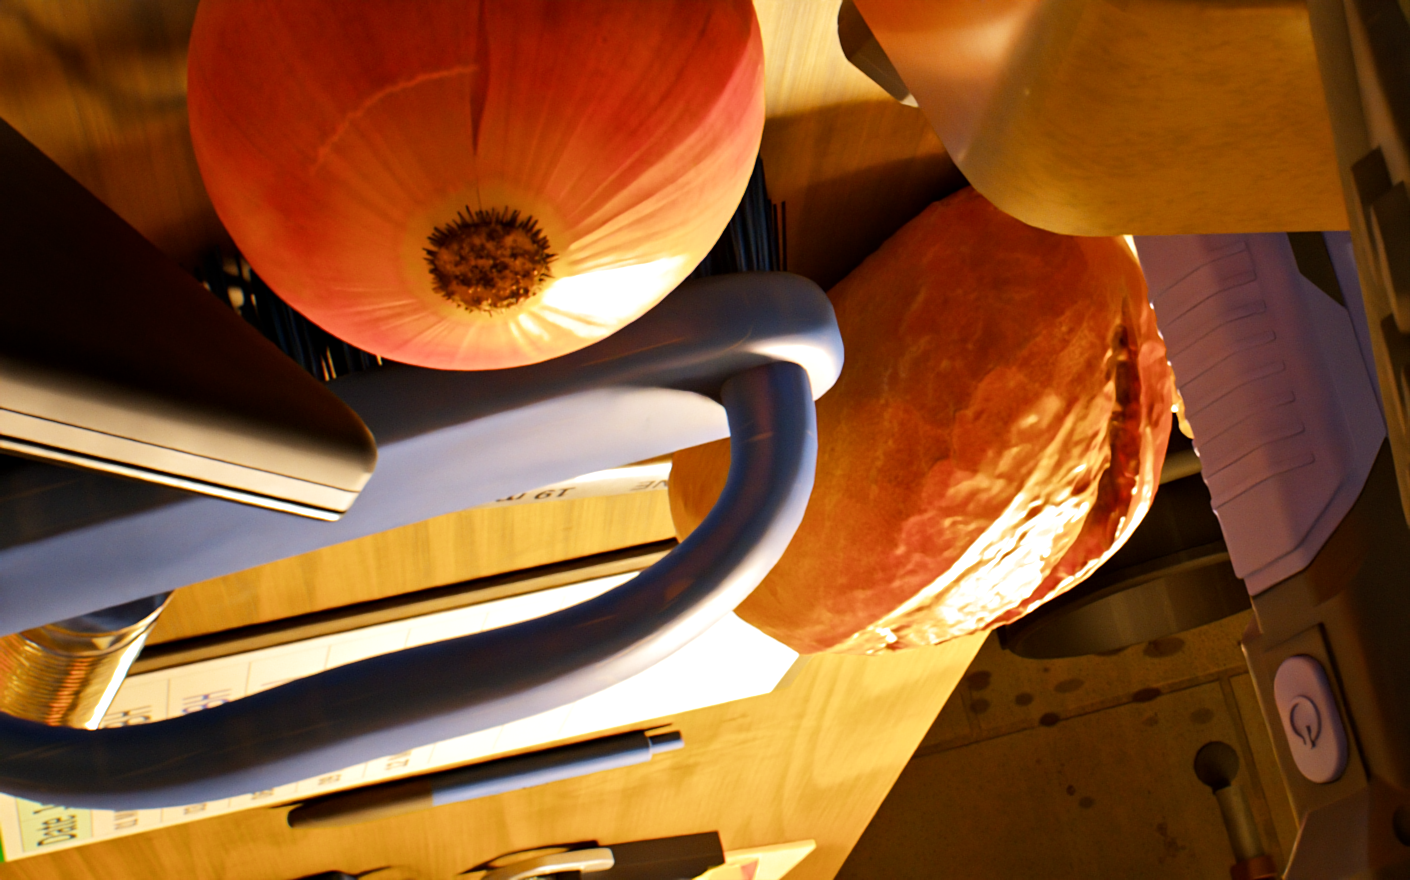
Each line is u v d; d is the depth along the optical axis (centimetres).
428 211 41.6
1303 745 52.1
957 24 41.2
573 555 88.3
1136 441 68.6
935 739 279.9
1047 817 279.3
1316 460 52.6
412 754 104.5
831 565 68.1
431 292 42.3
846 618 69.2
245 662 86.8
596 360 58.2
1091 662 284.6
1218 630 287.6
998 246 65.7
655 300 45.1
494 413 58.1
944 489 66.2
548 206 41.9
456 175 41.5
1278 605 52.9
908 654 115.2
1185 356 54.2
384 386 58.0
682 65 43.0
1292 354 53.1
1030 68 39.9
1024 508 67.3
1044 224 43.7
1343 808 51.5
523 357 44.4
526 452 60.7
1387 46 6.5
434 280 42.1
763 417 59.6
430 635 89.9
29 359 29.1
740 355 58.9
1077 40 38.5
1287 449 52.7
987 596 69.4
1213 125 40.4
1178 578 278.4
